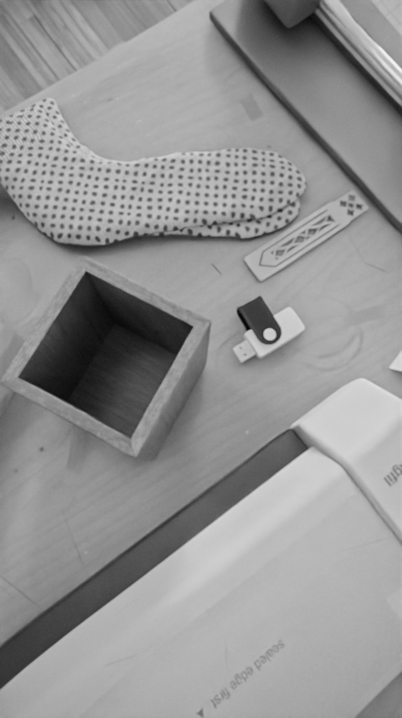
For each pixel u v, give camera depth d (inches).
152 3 61.05
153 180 13.79
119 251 14.01
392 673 9.01
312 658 8.99
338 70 15.04
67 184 13.77
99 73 15.57
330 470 9.88
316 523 9.54
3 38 59.68
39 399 8.93
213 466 12.49
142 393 12.53
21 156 14.00
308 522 9.54
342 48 15.19
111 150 14.85
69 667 9.12
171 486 12.37
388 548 9.45
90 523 12.15
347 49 15.05
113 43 59.63
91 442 12.65
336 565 9.36
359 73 15.01
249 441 12.64
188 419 12.79
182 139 14.94
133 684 8.86
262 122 15.09
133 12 60.73
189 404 12.89
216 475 12.43
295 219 14.25
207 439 12.66
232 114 15.16
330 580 9.30
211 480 12.40
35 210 13.58
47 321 9.30
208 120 15.11
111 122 15.10
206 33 15.95
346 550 9.43
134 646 9.00
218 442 12.64
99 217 13.51
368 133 14.48
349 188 14.50
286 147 14.86
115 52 15.77
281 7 14.43
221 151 14.06
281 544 9.44
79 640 9.59
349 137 14.44
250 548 9.43
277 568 9.34
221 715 8.77
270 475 11.30
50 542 12.04
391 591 9.27
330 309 13.55
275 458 11.45
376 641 9.07
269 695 8.85
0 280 13.79
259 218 13.67
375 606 9.20
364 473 9.70
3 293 13.69
